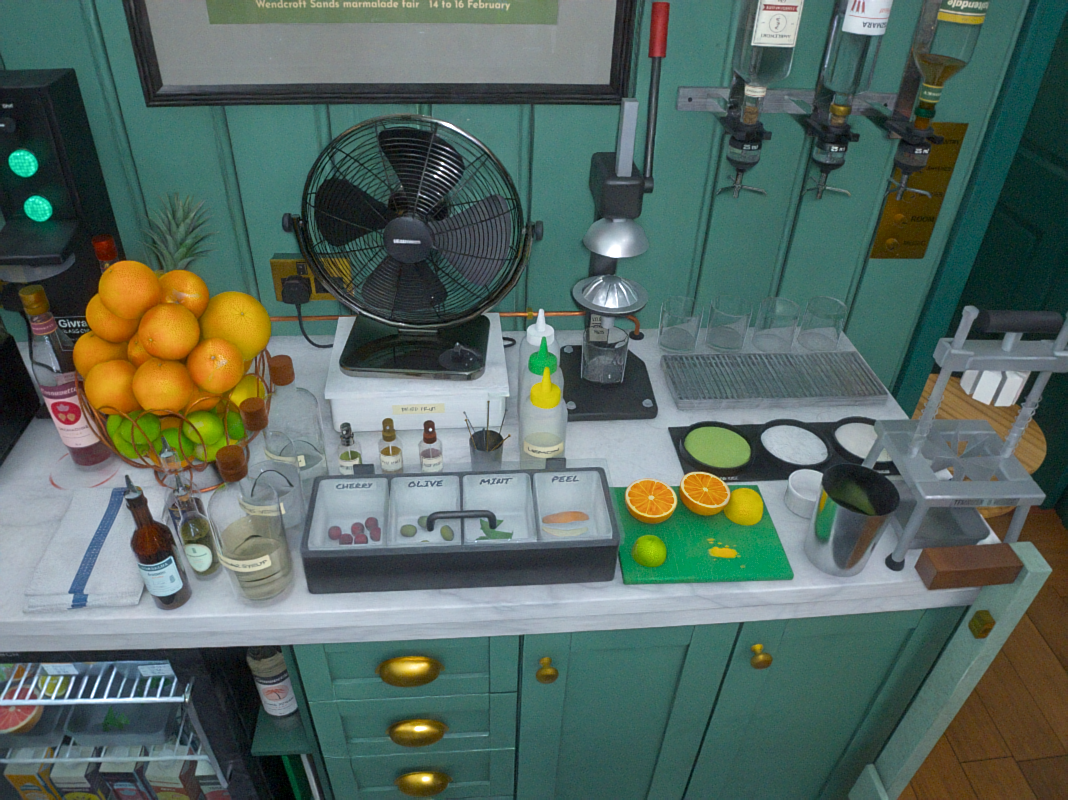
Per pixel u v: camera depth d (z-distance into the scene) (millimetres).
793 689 1271
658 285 1531
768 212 1454
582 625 1071
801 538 1121
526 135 1330
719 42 1261
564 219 1430
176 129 1269
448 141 1324
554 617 1036
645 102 1312
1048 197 2450
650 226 1453
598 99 1280
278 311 1493
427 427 1143
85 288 1276
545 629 1069
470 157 1344
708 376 1418
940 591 1081
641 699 1246
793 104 1273
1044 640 2105
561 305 1540
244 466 892
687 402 1354
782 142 1373
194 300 1032
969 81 1330
